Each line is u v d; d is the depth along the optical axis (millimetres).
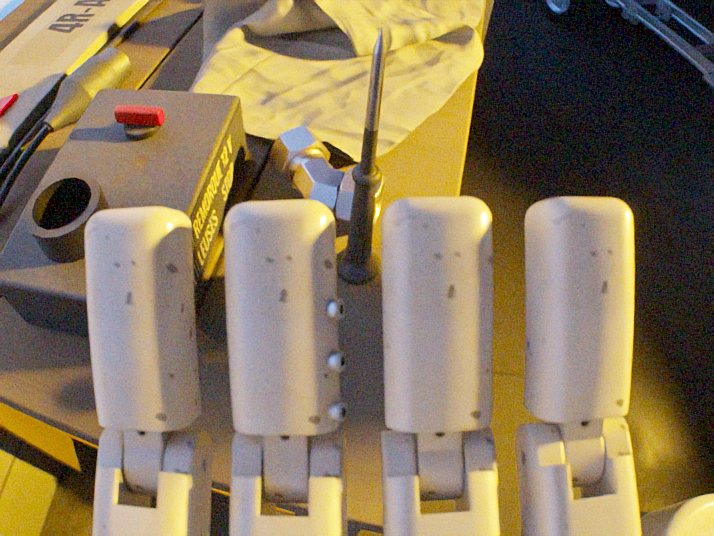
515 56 1893
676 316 1299
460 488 65
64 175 277
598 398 63
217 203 348
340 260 345
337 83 461
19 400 286
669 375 1201
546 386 65
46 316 293
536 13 2122
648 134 1716
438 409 63
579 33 2066
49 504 929
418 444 66
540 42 1976
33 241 281
